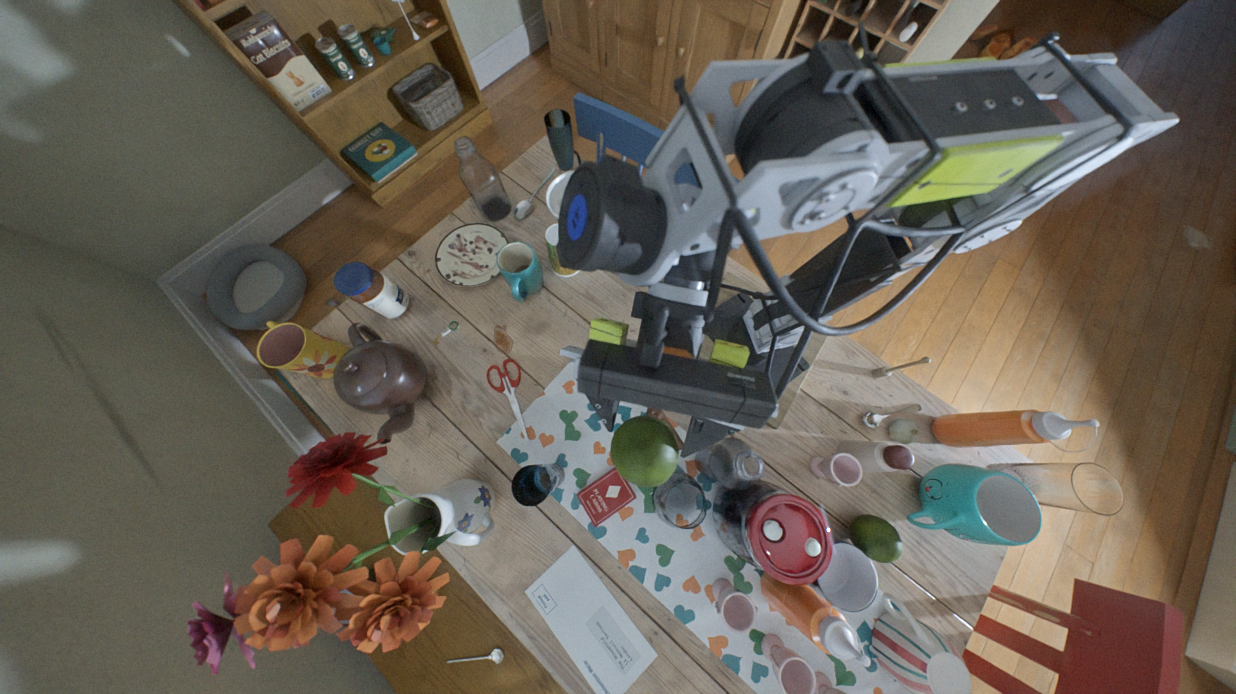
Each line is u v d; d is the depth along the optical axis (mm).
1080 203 1656
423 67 1604
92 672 473
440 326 653
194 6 911
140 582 593
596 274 687
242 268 1482
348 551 247
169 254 1360
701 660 484
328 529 810
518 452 577
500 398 608
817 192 150
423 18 1413
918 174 160
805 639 490
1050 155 183
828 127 144
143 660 519
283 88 1188
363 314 661
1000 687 460
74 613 506
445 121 1683
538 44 2022
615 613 502
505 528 541
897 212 297
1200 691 1043
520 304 667
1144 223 1617
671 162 183
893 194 171
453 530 398
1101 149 172
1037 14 2131
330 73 1325
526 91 1919
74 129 1017
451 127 1693
